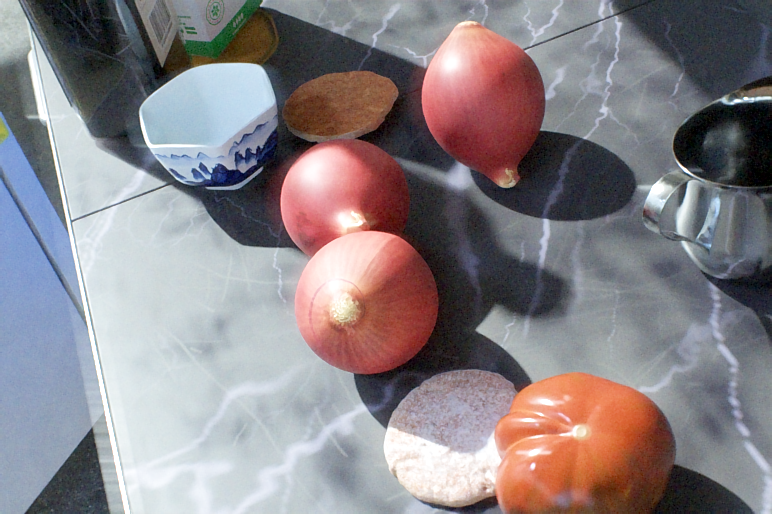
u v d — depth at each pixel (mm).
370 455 535
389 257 529
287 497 527
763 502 475
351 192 576
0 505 1640
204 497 537
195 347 610
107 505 1687
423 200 657
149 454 563
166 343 617
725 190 516
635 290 574
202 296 637
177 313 632
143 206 708
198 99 719
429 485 507
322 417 557
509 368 555
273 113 667
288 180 600
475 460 510
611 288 578
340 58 780
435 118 633
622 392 464
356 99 724
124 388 599
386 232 588
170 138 711
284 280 633
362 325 514
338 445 543
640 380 533
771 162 579
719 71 685
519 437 465
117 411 588
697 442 503
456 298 596
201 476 547
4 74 2657
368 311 514
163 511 536
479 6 791
